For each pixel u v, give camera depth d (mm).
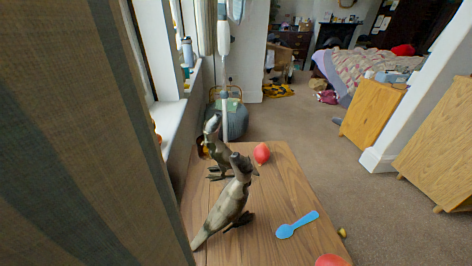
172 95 907
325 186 1232
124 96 63
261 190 598
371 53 2599
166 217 104
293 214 527
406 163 1180
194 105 1453
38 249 53
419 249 902
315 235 477
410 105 1069
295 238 469
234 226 479
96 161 55
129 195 71
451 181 950
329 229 491
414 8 3339
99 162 56
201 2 1368
